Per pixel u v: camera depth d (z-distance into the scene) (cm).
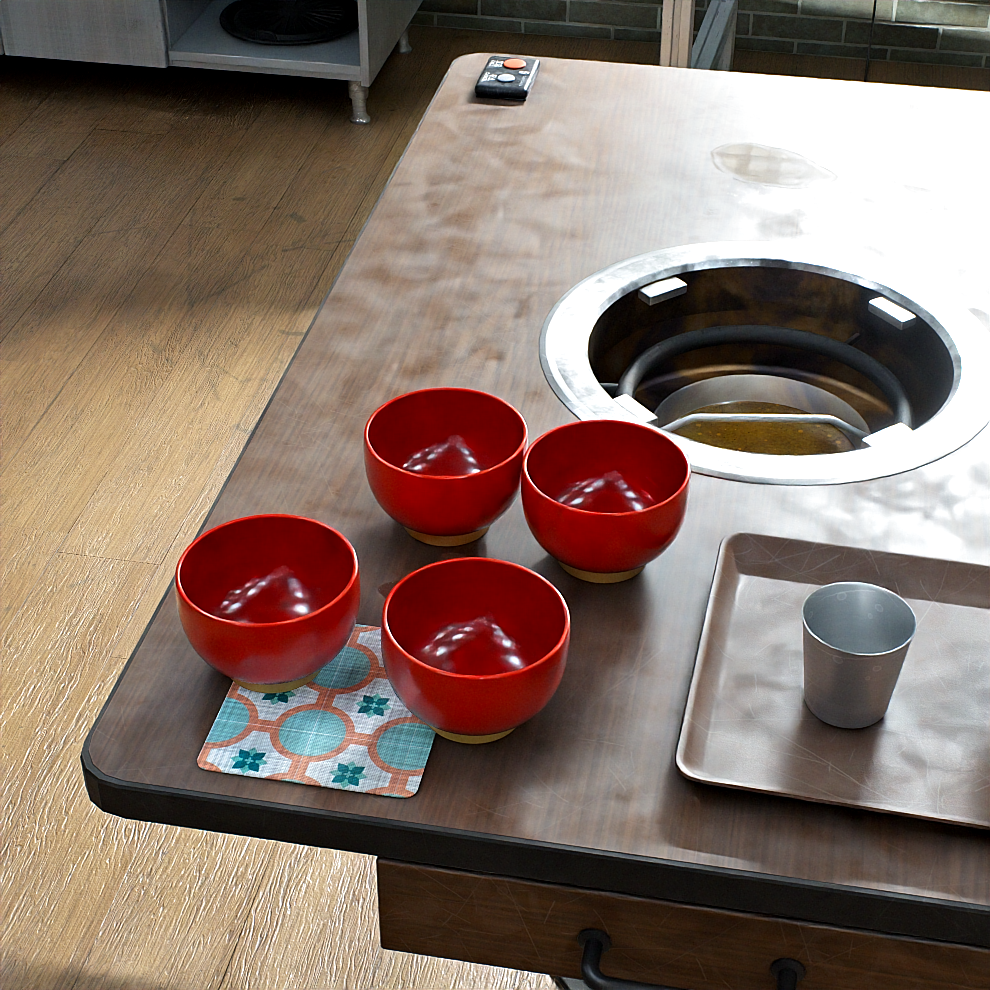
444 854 110.9
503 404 133.8
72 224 327.9
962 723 117.1
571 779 113.4
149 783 113.1
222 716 117.8
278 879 201.4
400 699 113.7
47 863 203.2
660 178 182.0
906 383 165.1
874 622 118.1
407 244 170.6
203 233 325.2
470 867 111.2
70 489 261.5
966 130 191.5
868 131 191.2
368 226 173.5
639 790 112.7
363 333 157.4
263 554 123.8
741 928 109.8
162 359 290.4
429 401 135.7
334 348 155.3
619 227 173.5
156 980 190.1
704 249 169.4
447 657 119.6
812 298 168.6
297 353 154.7
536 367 152.9
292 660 114.8
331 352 154.8
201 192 338.4
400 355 154.4
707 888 108.2
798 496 138.0
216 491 261.1
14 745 218.6
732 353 173.5
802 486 139.0
